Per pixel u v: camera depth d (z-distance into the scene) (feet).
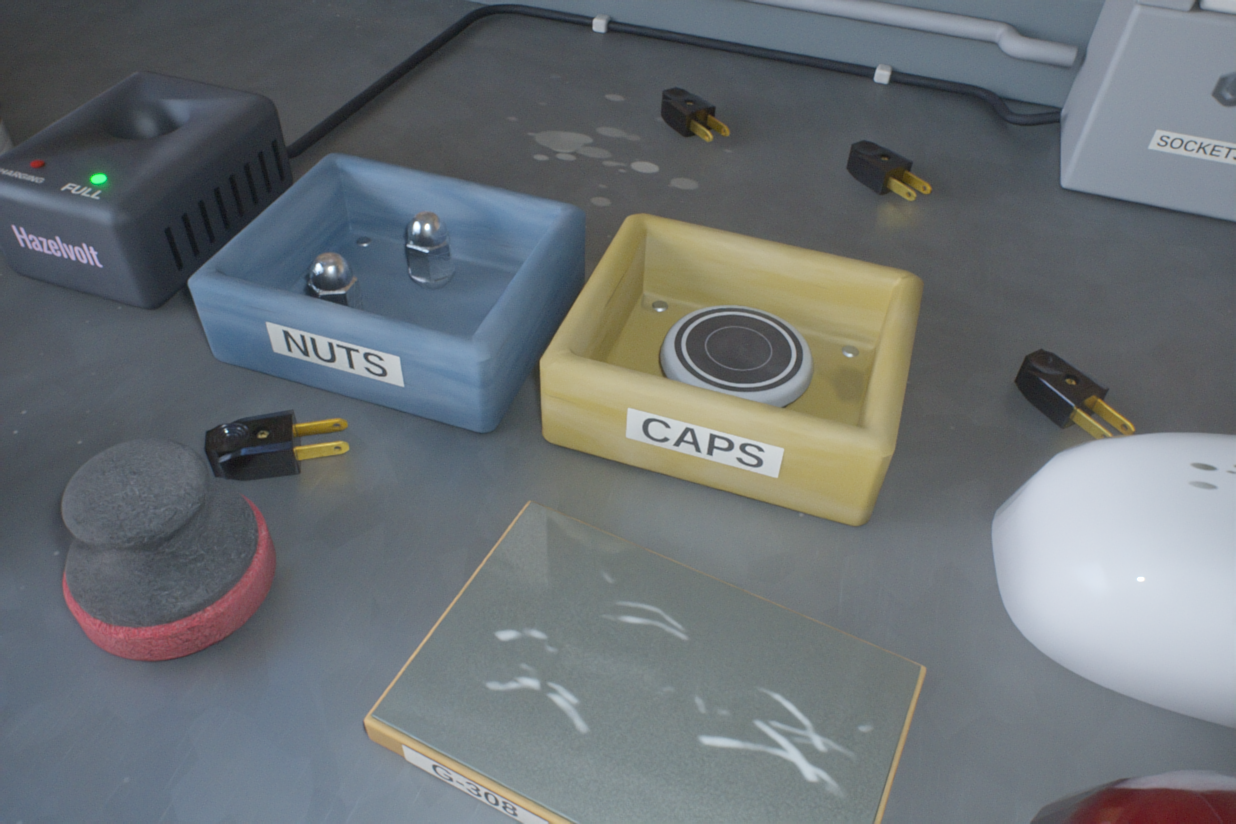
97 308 1.442
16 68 1.979
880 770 0.925
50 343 1.381
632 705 0.963
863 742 0.945
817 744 0.941
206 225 1.471
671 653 1.007
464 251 1.526
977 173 1.835
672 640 1.019
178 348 1.385
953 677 1.053
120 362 1.359
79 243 1.364
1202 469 1.066
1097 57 1.762
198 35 2.125
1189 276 1.620
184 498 0.959
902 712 0.970
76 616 0.997
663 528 1.185
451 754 0.919
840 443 1.108
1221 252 1.676
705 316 1.350
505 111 1.934
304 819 0.915
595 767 0.915
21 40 2.072
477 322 1.423
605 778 0.908
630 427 1.198
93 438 1.253
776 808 0.894
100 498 0.954
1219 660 0.987
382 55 2.092
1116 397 1.393
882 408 1.140
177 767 0.946
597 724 0.947
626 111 1.955
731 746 0.936
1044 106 2.049
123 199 1.327
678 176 1.782
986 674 1.058
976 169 1.846
